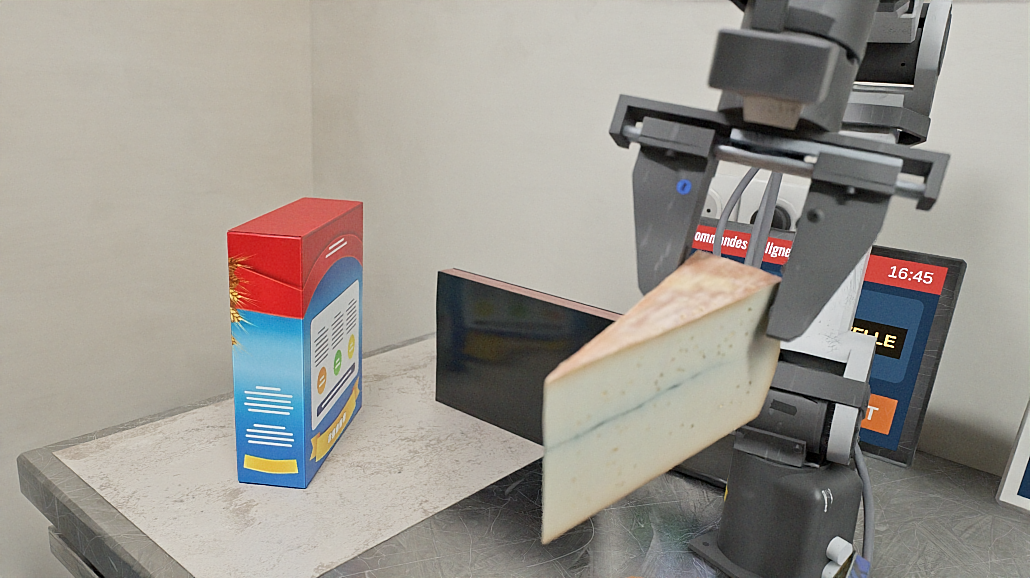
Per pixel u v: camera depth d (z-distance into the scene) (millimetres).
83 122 1060
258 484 637
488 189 1102
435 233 1188
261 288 588
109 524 574
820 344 543
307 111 1326
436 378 808
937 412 770
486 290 737
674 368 327
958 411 757
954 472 734
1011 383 723
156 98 1128
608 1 925
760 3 302
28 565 1139
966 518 655
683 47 874
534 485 665
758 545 551
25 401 1085
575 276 1029
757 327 361
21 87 995
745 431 542
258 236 577
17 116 999
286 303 590
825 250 344
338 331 684
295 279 584
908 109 584
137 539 559
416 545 572
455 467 685
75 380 1131
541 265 1064
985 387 738
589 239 1004
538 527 604
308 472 636
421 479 662
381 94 1211
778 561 540
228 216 1258
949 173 726
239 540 564
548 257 1053
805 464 535
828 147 349
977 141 707
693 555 581
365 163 1265
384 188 1245
